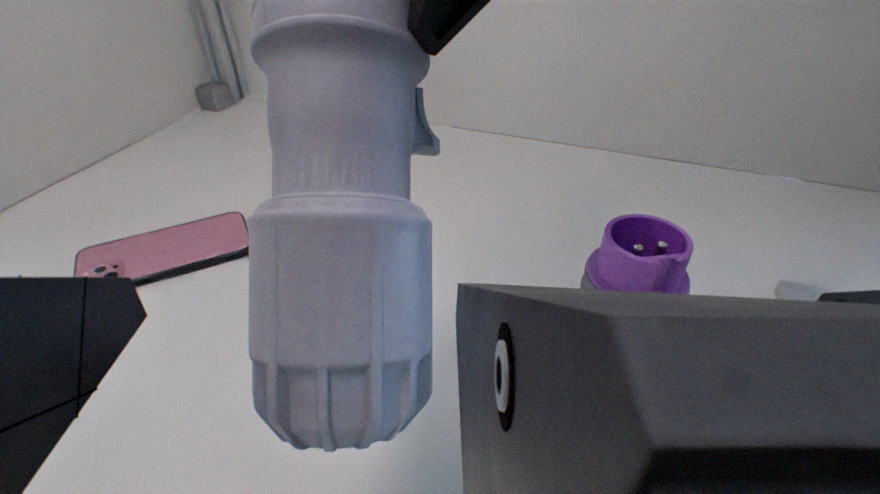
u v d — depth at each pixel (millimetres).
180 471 333
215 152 702
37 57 583
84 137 655
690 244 262
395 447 347
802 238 544
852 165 616
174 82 767
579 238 543
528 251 524
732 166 665
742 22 568
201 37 788
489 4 650
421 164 676
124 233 548
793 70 579
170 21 738
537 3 630
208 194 613
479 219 571
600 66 648
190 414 368
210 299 465
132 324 104
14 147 581
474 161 683
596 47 636
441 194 615
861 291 438
